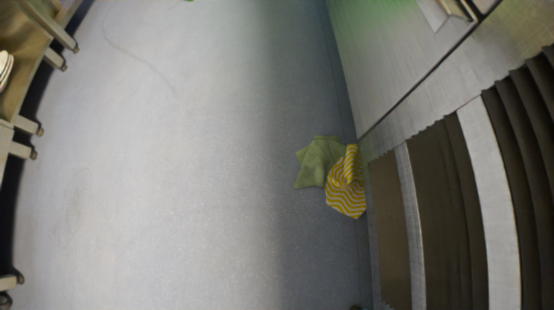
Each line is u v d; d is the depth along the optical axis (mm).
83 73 647
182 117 609
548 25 75
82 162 544
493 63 128
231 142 595
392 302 295
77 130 575
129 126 591
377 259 361
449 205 196
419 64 229
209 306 462
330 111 643
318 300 484
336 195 563
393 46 280
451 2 139
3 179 488
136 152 568
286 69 681
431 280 214
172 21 737
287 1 799
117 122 592
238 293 478
